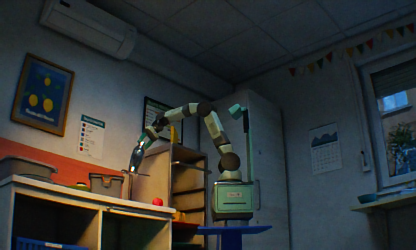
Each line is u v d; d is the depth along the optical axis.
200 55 3.489
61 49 2.433
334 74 3.156
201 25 3.042
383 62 2.892
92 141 2.442
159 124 2.223
